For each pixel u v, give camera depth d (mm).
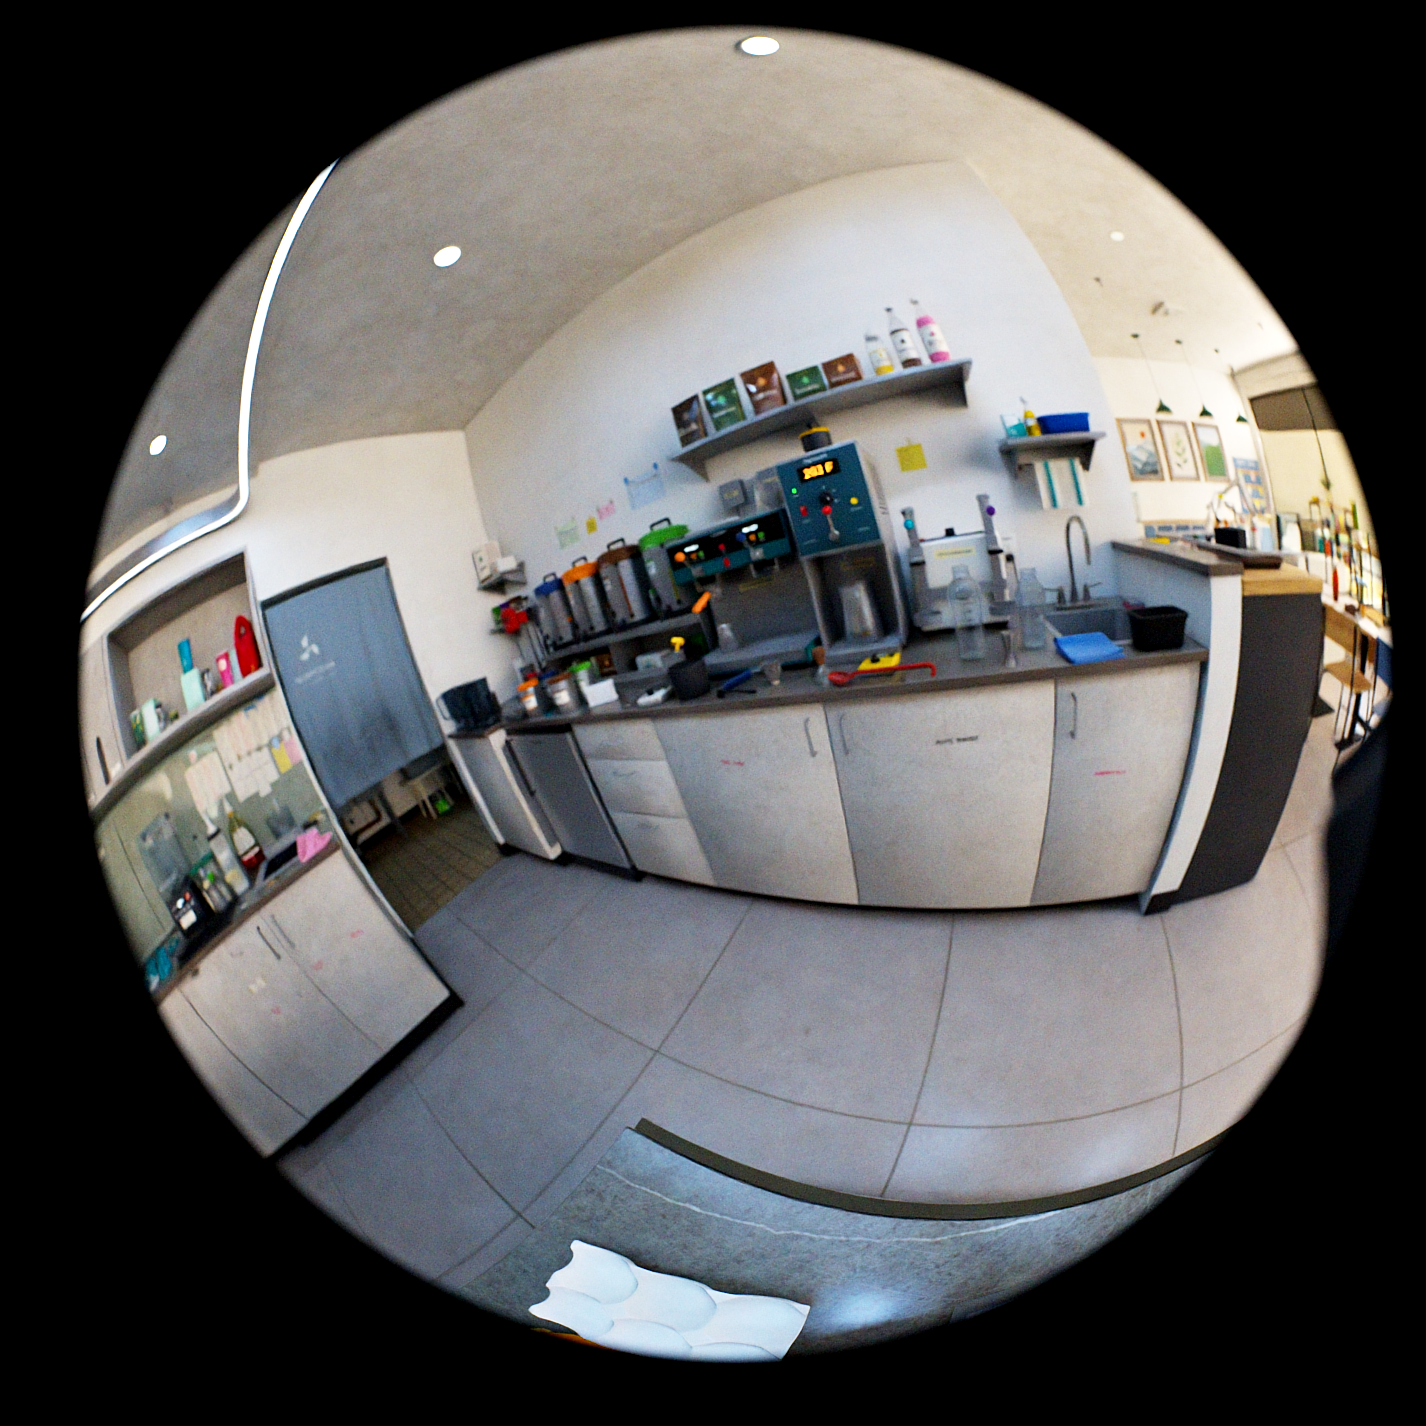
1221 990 294
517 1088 822
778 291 1121
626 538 1908
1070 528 955
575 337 1546
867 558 1267
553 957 1468
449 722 2148
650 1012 1146
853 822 1165
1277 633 335
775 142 490
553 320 1447
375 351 911
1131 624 659
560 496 1990
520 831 2118
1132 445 2426
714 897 1669
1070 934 877
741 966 1278
